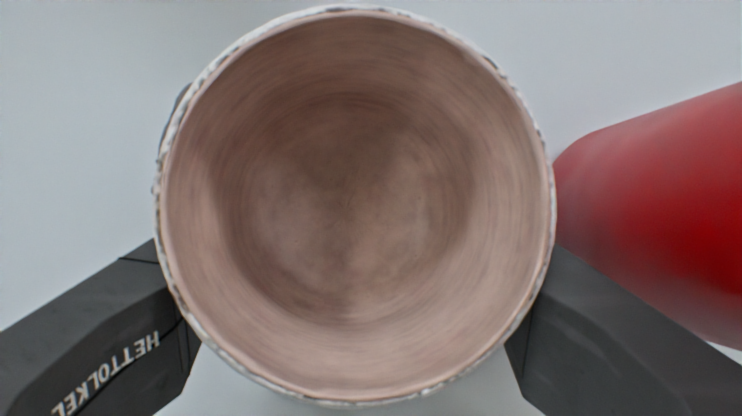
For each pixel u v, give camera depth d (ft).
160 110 0.549
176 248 0.351
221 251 0.424
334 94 0.485
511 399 0.567
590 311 0.339
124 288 0.353
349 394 0.350
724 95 0.352
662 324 0.328
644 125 0.428
